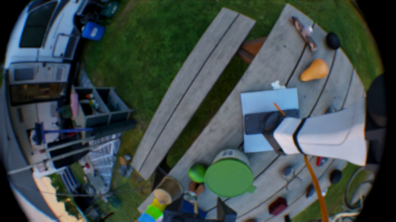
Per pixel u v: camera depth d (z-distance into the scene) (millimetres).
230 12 606
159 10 1267
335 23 416
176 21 1205
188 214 148
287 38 293
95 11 1468
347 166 503
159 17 1260
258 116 351
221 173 317
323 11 466
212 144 438
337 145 64
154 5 1289
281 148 219
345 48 438
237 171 299
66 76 1844
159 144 901
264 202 375
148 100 1436
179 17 1185
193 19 1121
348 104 197
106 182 2339
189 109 781
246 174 290
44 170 1760
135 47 1462
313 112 286
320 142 96
